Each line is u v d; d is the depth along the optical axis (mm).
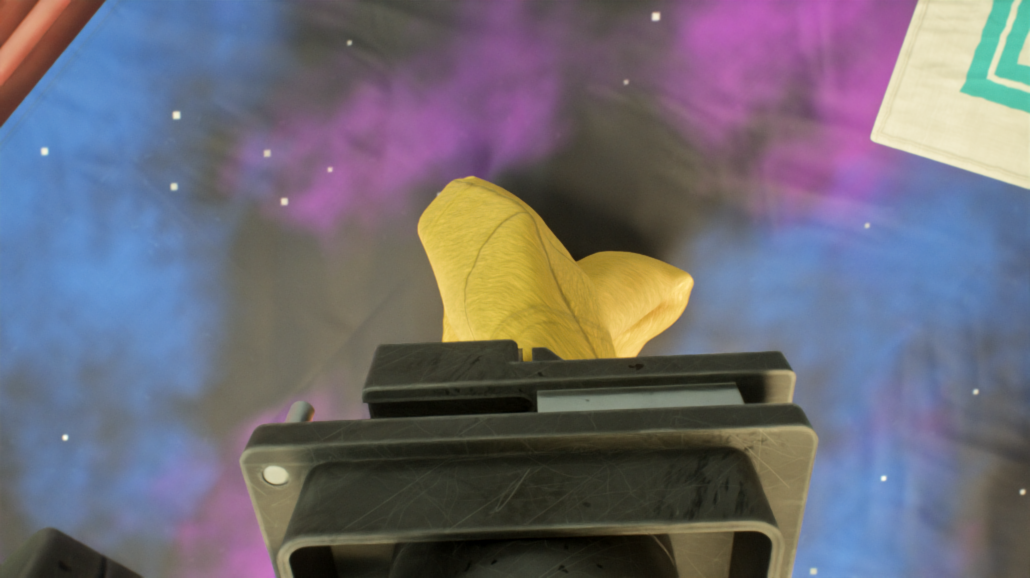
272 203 522
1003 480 520
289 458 132
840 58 496
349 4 506
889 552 529
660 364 147
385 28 507
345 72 511
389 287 525
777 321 515
